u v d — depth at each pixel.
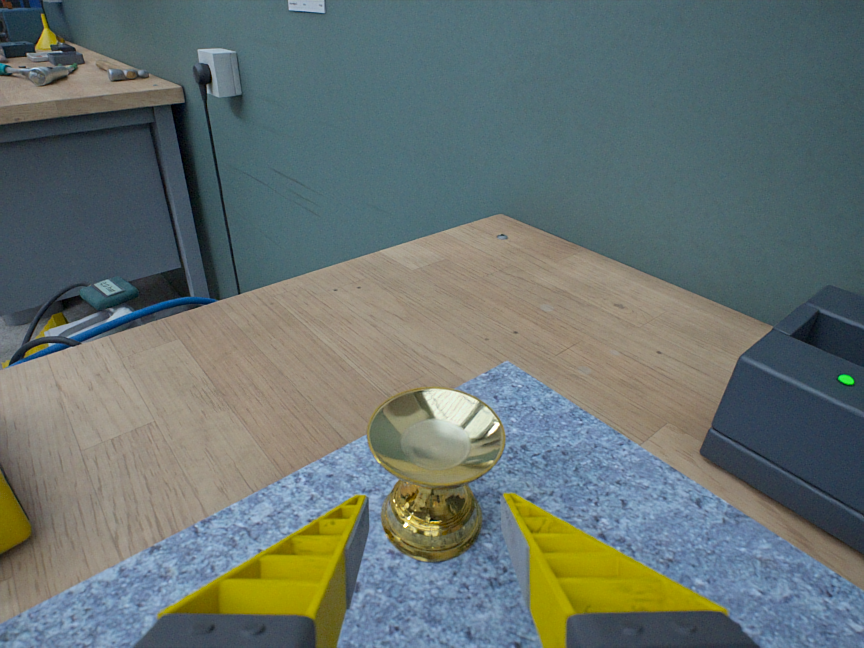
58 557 0.249
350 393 0.354
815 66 0.358
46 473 0.291
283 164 1.053
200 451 0.308
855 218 0.368
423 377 0.370
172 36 1.316
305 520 0.266
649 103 0.457
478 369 0.378
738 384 0.274
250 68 1.033
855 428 0.237
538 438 0.317
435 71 0.646
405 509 0.252
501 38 0.555
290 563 0.143
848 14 0.336
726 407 0.283
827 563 0.252
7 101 1.183
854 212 0.368
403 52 0.679
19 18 2.124
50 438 0.314
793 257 0.407
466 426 0.250
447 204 0.707
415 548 0.248
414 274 0.499
